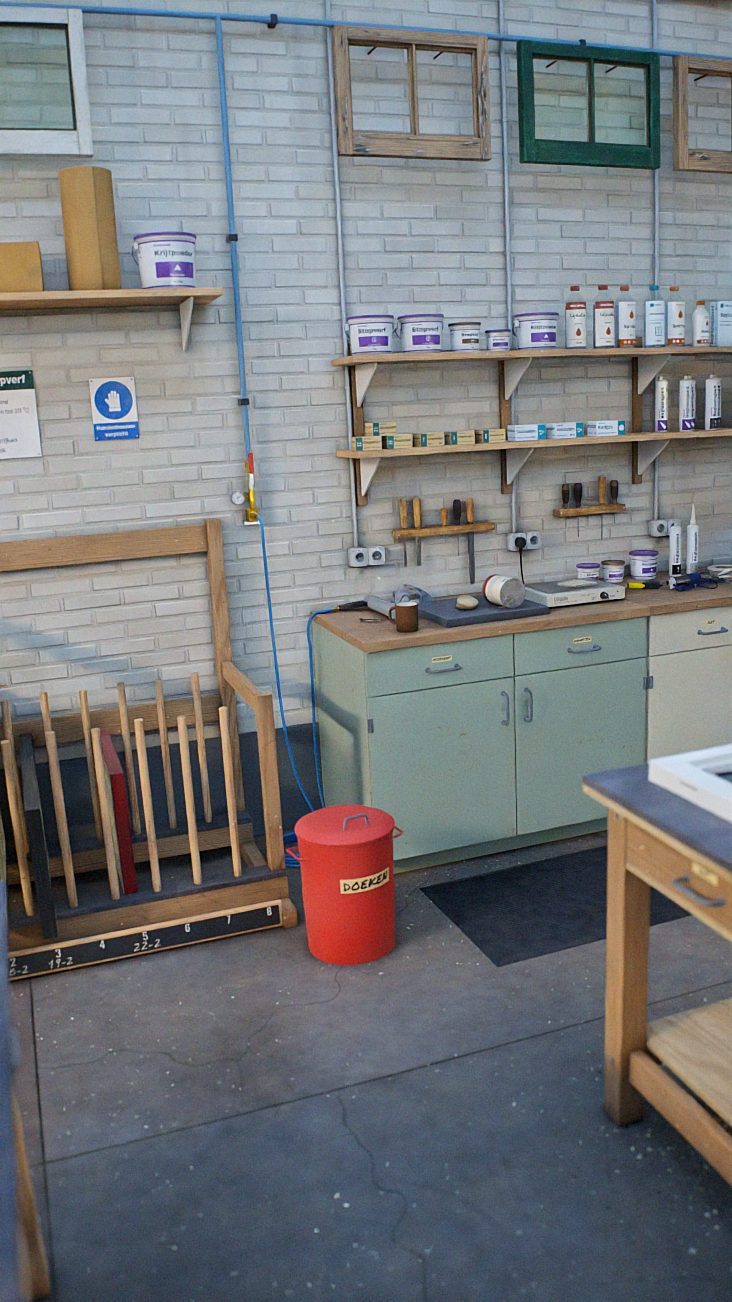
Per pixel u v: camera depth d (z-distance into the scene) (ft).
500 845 12.929
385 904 10.497
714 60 13.358
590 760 12.889
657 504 14.855
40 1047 9.278
